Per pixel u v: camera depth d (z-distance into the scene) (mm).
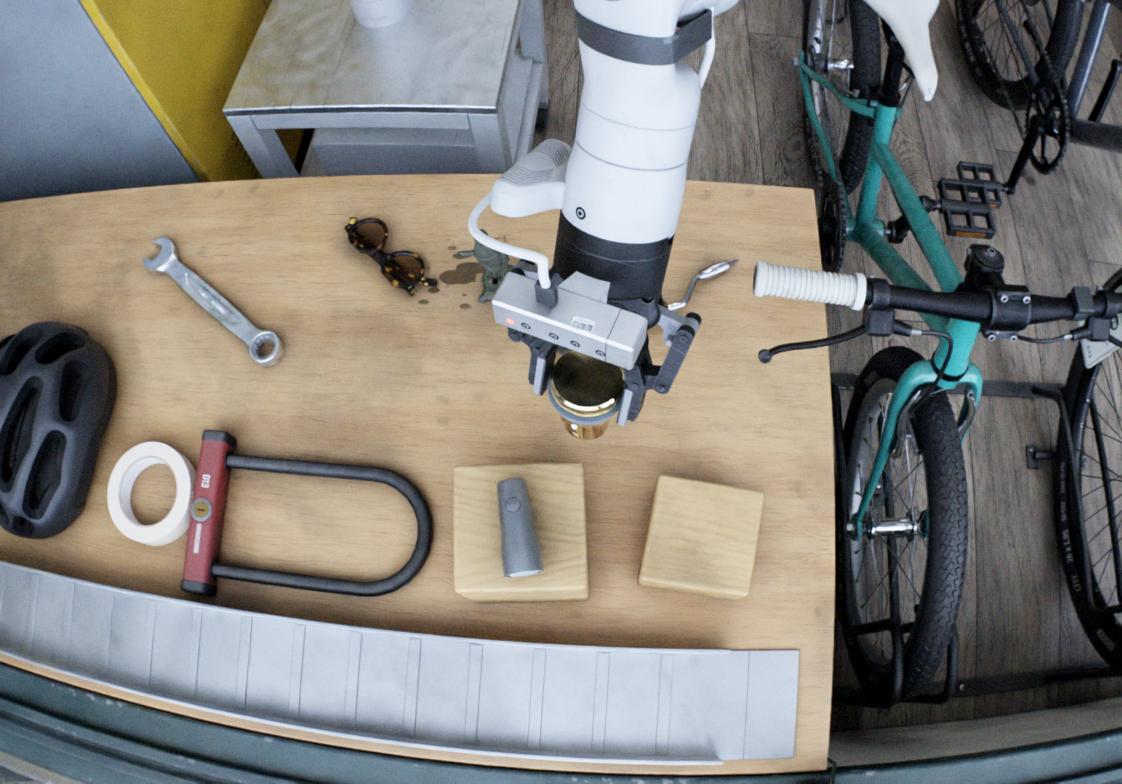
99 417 804
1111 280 1109
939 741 892
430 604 765
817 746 696
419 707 725
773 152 1577
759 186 912
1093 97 1633
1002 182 1541
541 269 446
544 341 587
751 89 1638
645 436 814
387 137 1240
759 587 756
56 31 798
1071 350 1400
